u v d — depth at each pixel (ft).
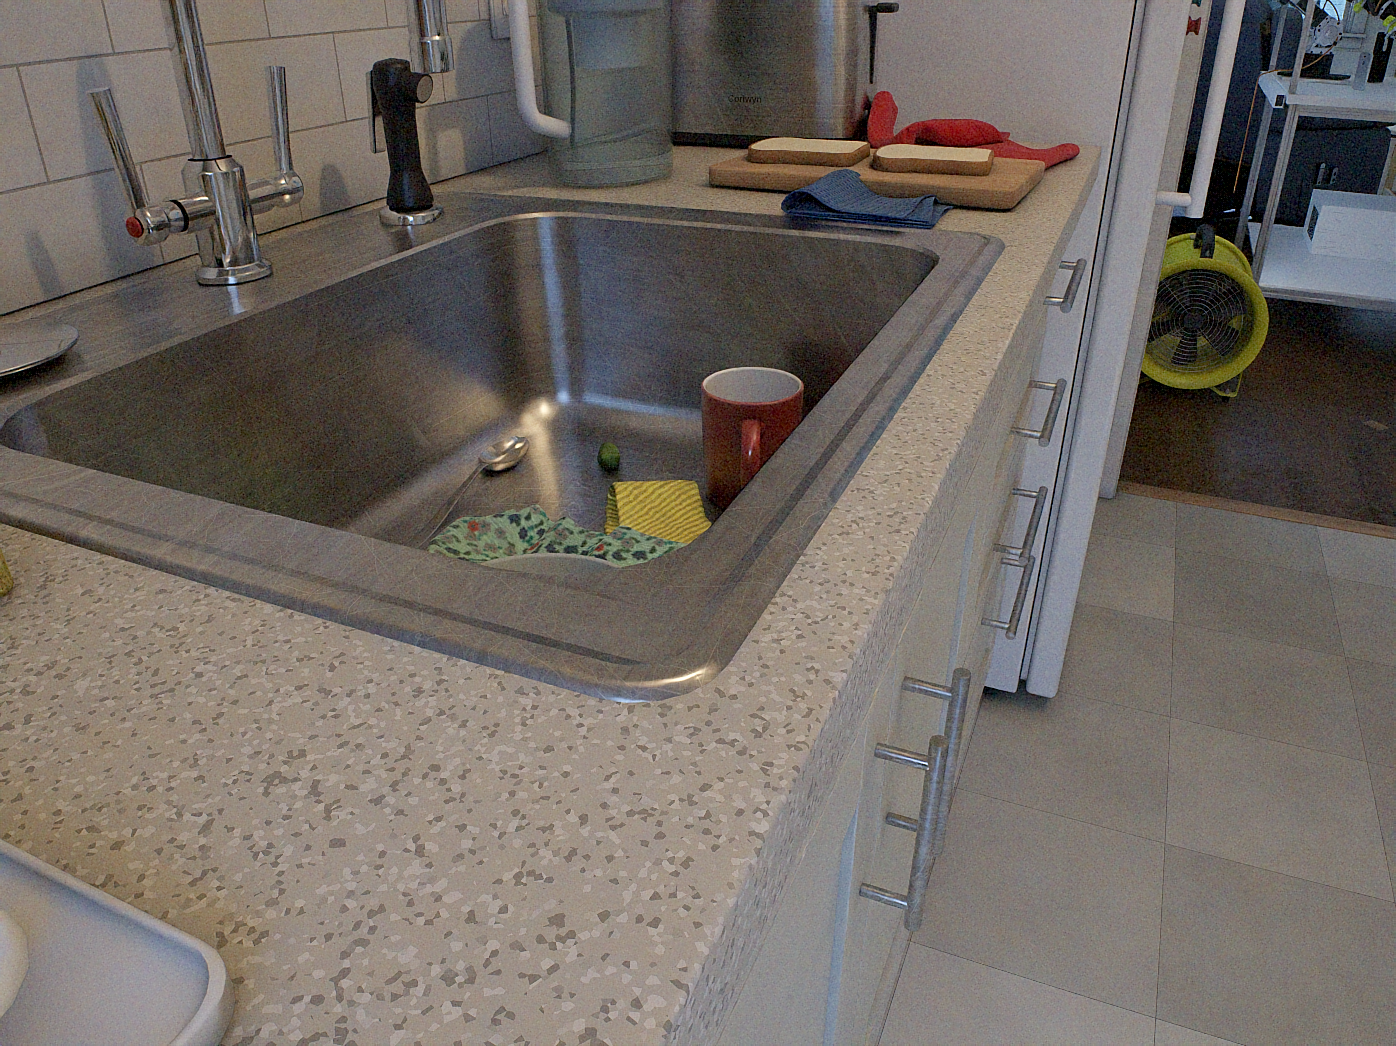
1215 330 9.225
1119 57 3.911
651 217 2.822
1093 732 5.351
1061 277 4.389
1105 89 3.984
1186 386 9.308
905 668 2.229
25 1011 0.639
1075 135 4.107
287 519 1.273
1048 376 4.611
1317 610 6.331
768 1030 1.714
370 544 1.214
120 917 0.695
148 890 0.759
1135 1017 3.857
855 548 1.209
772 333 2.796
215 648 1.041
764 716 0.939
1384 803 4.827
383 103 2.670
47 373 1.775
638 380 3.034
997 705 5.566
